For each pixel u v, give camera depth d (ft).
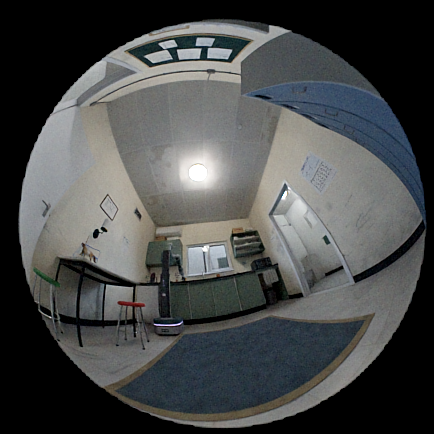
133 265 6.324
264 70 0.893
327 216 3.788
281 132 5.413
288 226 13.143
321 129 2.854
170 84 2.763
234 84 3.333
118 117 3.086
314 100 0.903
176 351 1.777
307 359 0.640
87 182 2.775
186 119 4.674
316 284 6.794
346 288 2.401
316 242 9.527
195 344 2.336
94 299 2.336
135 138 4.579
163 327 3.188
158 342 2.255
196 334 3.359
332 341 0.684
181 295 6.225
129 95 2.362
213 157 7.003
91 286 2.454
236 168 7.998
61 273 1.103
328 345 0.660
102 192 3.919
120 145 4.478
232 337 2.670
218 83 3.229
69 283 1.345
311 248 10.220
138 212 7.944
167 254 5.576
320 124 2.405
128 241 6.236
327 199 3.677
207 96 3.802
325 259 8.292
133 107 3.067
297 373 0.450
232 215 12.467
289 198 11.834
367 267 1.804
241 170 8.203
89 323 1.405
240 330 3.227
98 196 3.639
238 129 5.663
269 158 7.446
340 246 3.154
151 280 6.765
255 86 1.408
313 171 4.111
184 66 1.454
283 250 7.276
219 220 12.747
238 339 2.418
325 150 3.122
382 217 1.319
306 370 0.422
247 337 2.428
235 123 5.321
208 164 7.359
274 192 7.690
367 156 1.408
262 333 2.433
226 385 0.577
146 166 6.279
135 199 7.513
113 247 4.648
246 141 6.369
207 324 5.072
